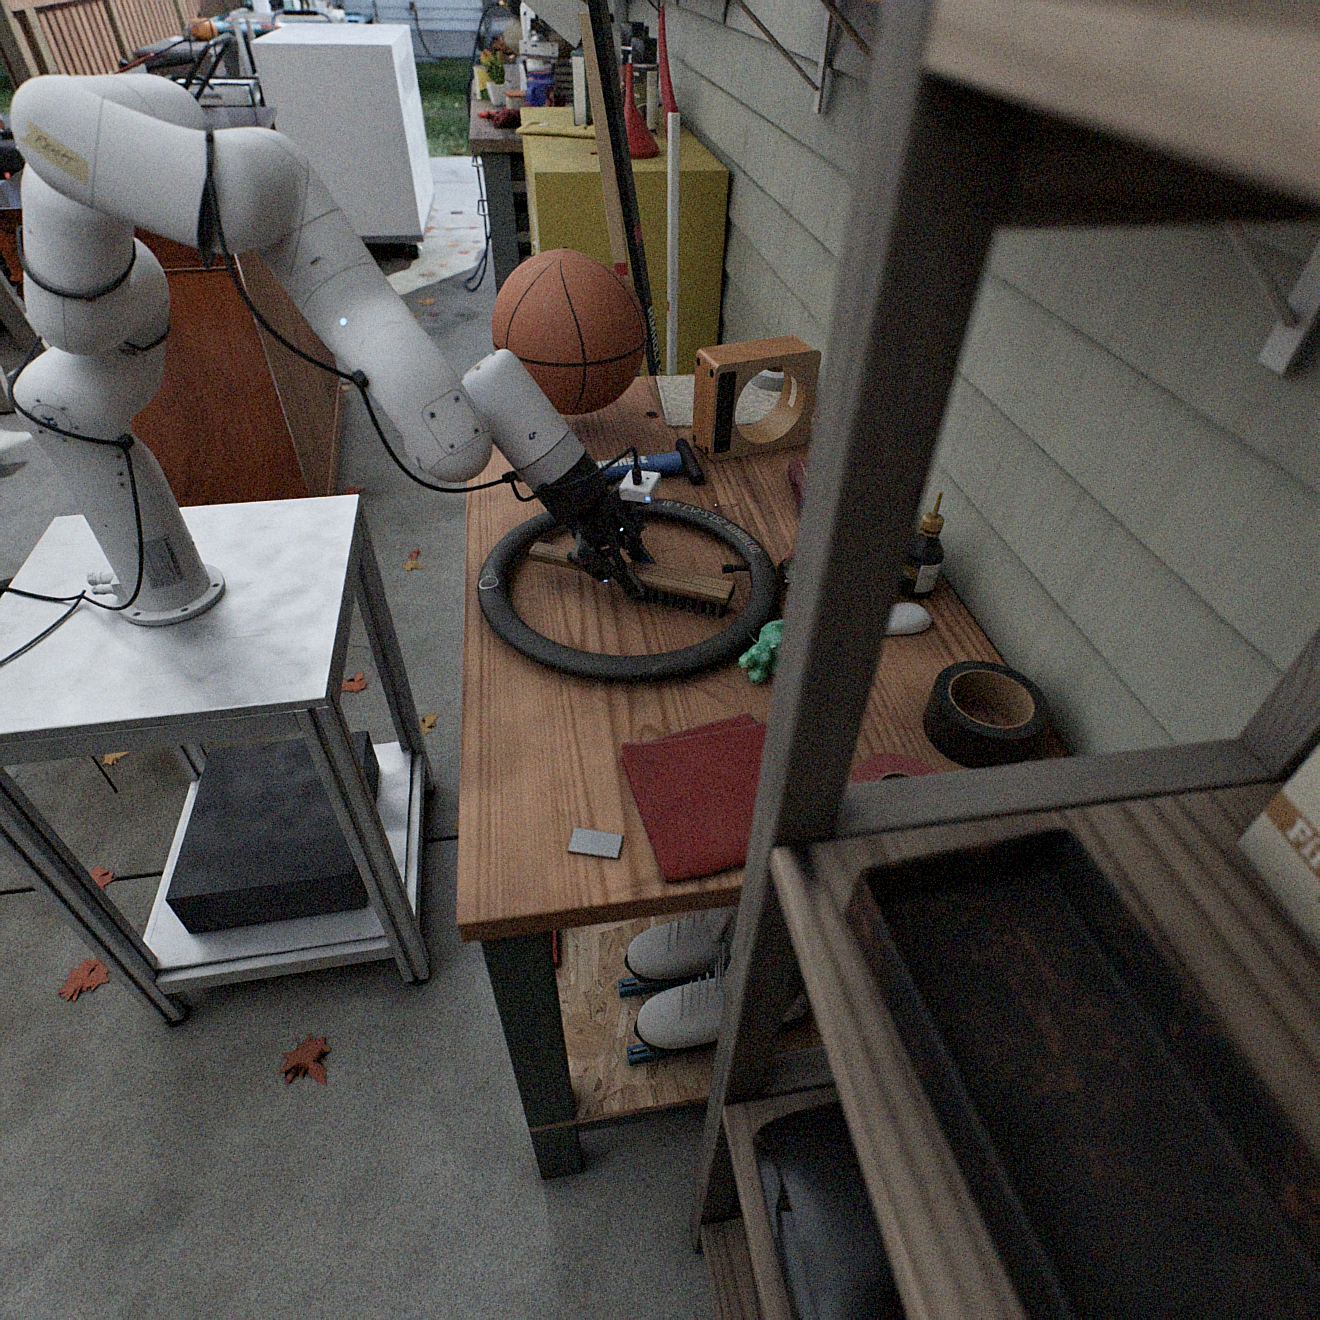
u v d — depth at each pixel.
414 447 0.753
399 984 1.387
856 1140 0.365
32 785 1.682
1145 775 0.512
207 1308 1.058
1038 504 0.840
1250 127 0.126
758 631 0.907
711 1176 0.883
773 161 1.558
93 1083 1.258
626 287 1.139
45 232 0.727
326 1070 1.280
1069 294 0.755
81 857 1.557
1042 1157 0.346
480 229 4.831
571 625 0.937
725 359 1.147
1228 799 0.499
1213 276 0.606
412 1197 1.155
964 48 0.200
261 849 1.286
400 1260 1.101
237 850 1.284
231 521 1.182
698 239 1.919
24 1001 1.350
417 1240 1.118
